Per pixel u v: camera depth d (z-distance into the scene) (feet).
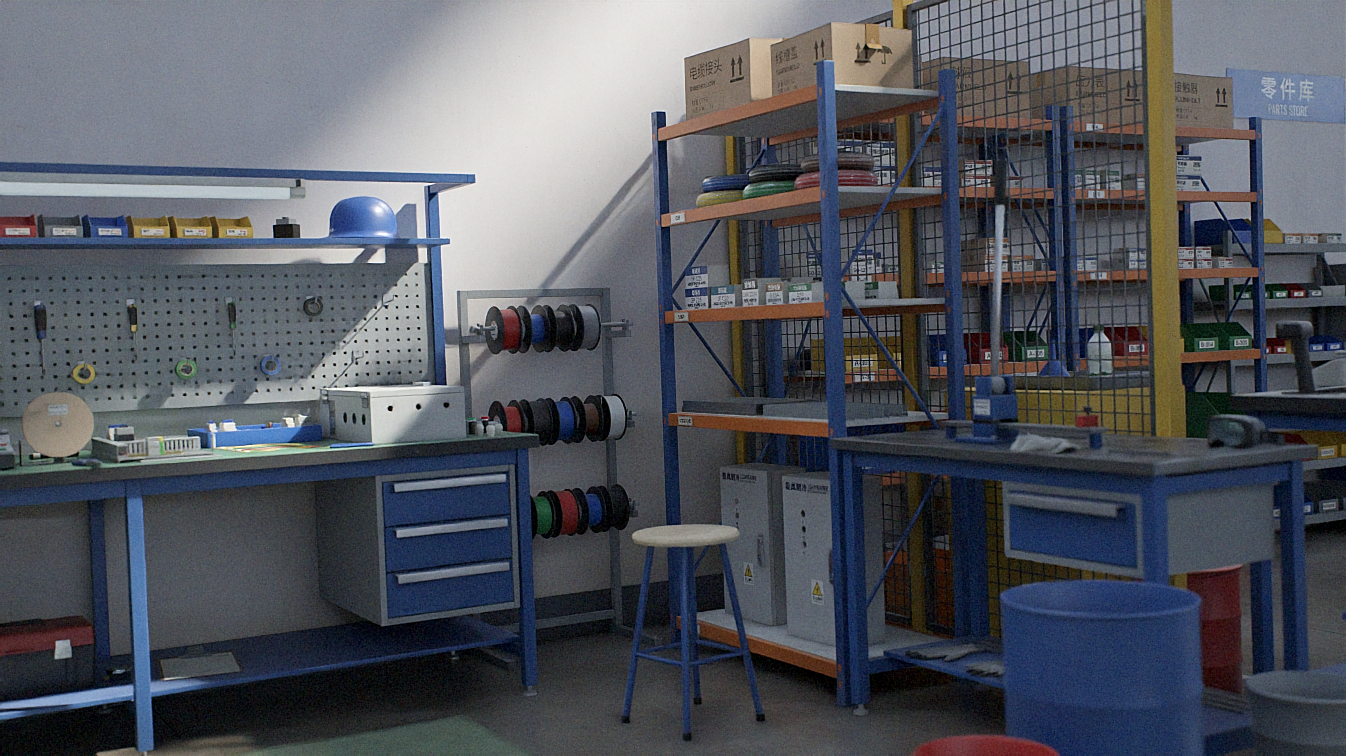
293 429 15.224
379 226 16.021
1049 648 9.518
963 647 14.125
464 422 14.968
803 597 15.531
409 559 14.536
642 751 13.002
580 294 17.853
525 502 15.118
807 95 14.341
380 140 16.838
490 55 17.503
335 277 16.411
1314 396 12.334
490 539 14.964
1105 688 9.353
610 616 18.102
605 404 17.318
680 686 15.322
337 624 16.643
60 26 15.147
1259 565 12.977
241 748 13.617
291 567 16.377
